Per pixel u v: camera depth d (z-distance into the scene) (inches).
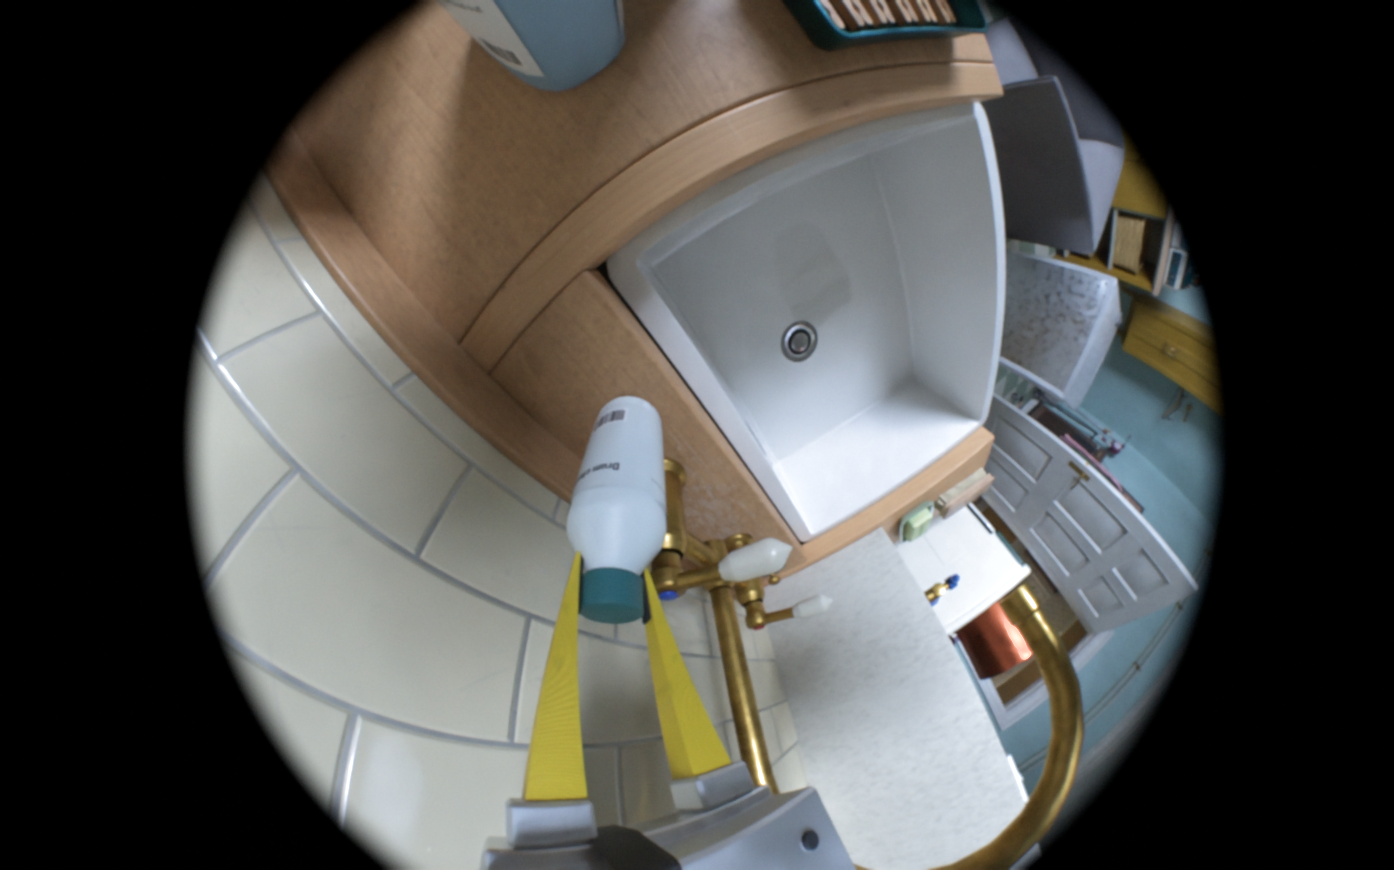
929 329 16.42
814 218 13.05
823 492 20.95
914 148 7.32
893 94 3.08
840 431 23.68
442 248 4.36
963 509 19.55
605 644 6.26
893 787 6.12
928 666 9.90
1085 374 15.61
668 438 9.71
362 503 2.60
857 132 4.92
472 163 3.30
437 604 3.20
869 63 2.52
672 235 7.75
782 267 14.97
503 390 7.31
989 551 15.75
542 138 3.52
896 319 17.95
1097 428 41.26
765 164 5.78
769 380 20.04
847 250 14.44
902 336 18.97
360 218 2.60
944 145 5.77
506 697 3.24
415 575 3.08
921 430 18.52
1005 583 13.29
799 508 21.23
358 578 2.04
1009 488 55.65
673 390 8.59
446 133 2.46
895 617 13.05
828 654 13.97
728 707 8.60
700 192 6.05
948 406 17.93
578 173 4.34
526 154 3.66
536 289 5.90
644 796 3.58
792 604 17.76
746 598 11.72
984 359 12.32
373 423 3.25
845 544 18.14
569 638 3.04
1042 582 68.90
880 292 16.46
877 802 5.89
